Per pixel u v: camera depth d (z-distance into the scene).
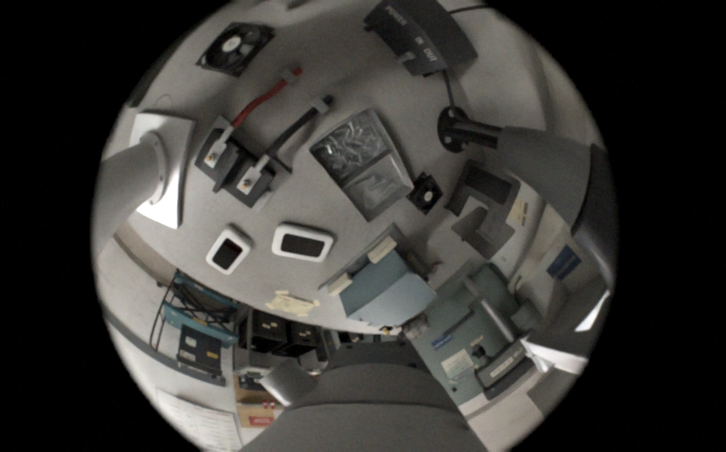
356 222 0.292
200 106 0.097
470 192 0.288
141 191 0.065
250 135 0.157
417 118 0.213
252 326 1.253
